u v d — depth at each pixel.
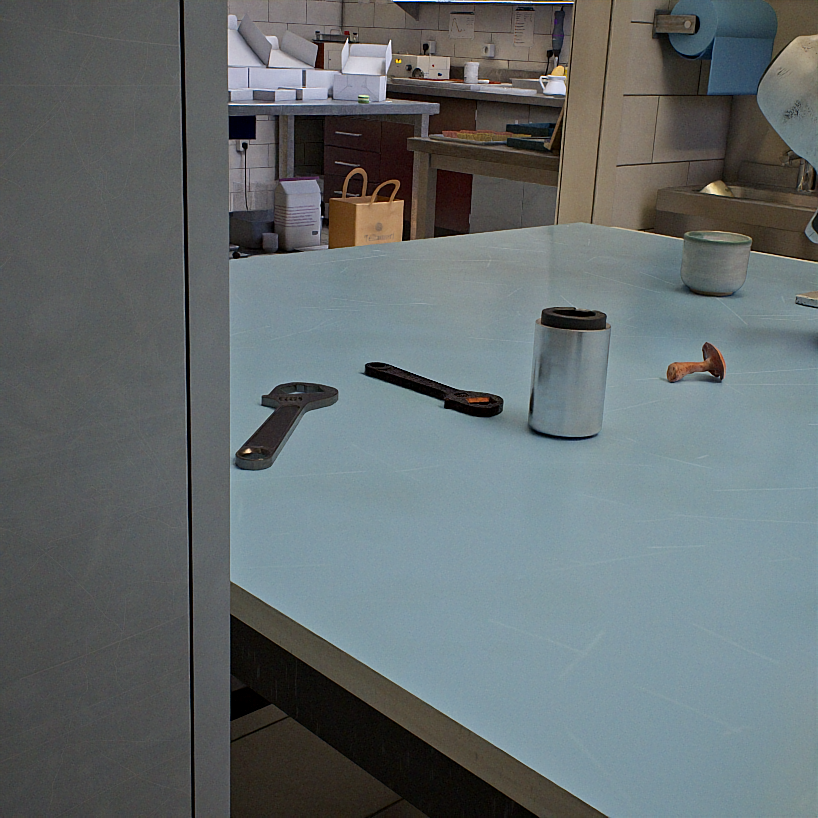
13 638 0.417
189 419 0.449
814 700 0.569
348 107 4.462
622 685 0.573
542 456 0.886
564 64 6.518
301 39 5.109
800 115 1.189
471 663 0.586
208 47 0.413
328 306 1.343
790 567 0.714
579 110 2.545
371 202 4.771
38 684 0.429
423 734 0.556
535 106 5.864
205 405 0.451
